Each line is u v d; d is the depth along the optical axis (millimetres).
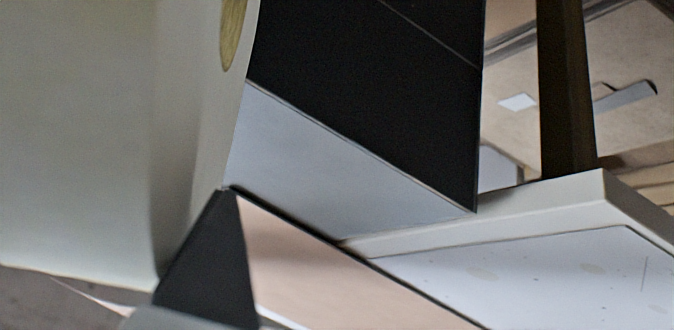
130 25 60
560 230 429
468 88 512
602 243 423
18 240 81
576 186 402
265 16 419
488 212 455
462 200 447
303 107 401
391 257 573
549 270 488
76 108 65
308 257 632
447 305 643
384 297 672
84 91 64
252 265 722
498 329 660
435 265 556
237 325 72
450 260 534
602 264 451
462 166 464
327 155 441
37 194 72
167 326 66
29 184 71
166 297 76
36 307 1701
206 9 87
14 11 61
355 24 468
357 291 683
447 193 441
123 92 63
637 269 440
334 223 548
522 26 1013
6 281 1700
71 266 88
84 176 69
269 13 422
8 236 81
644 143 1088
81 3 60
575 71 549
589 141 509
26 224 77
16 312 1673
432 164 446
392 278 616
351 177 459
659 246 406
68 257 84
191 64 83
